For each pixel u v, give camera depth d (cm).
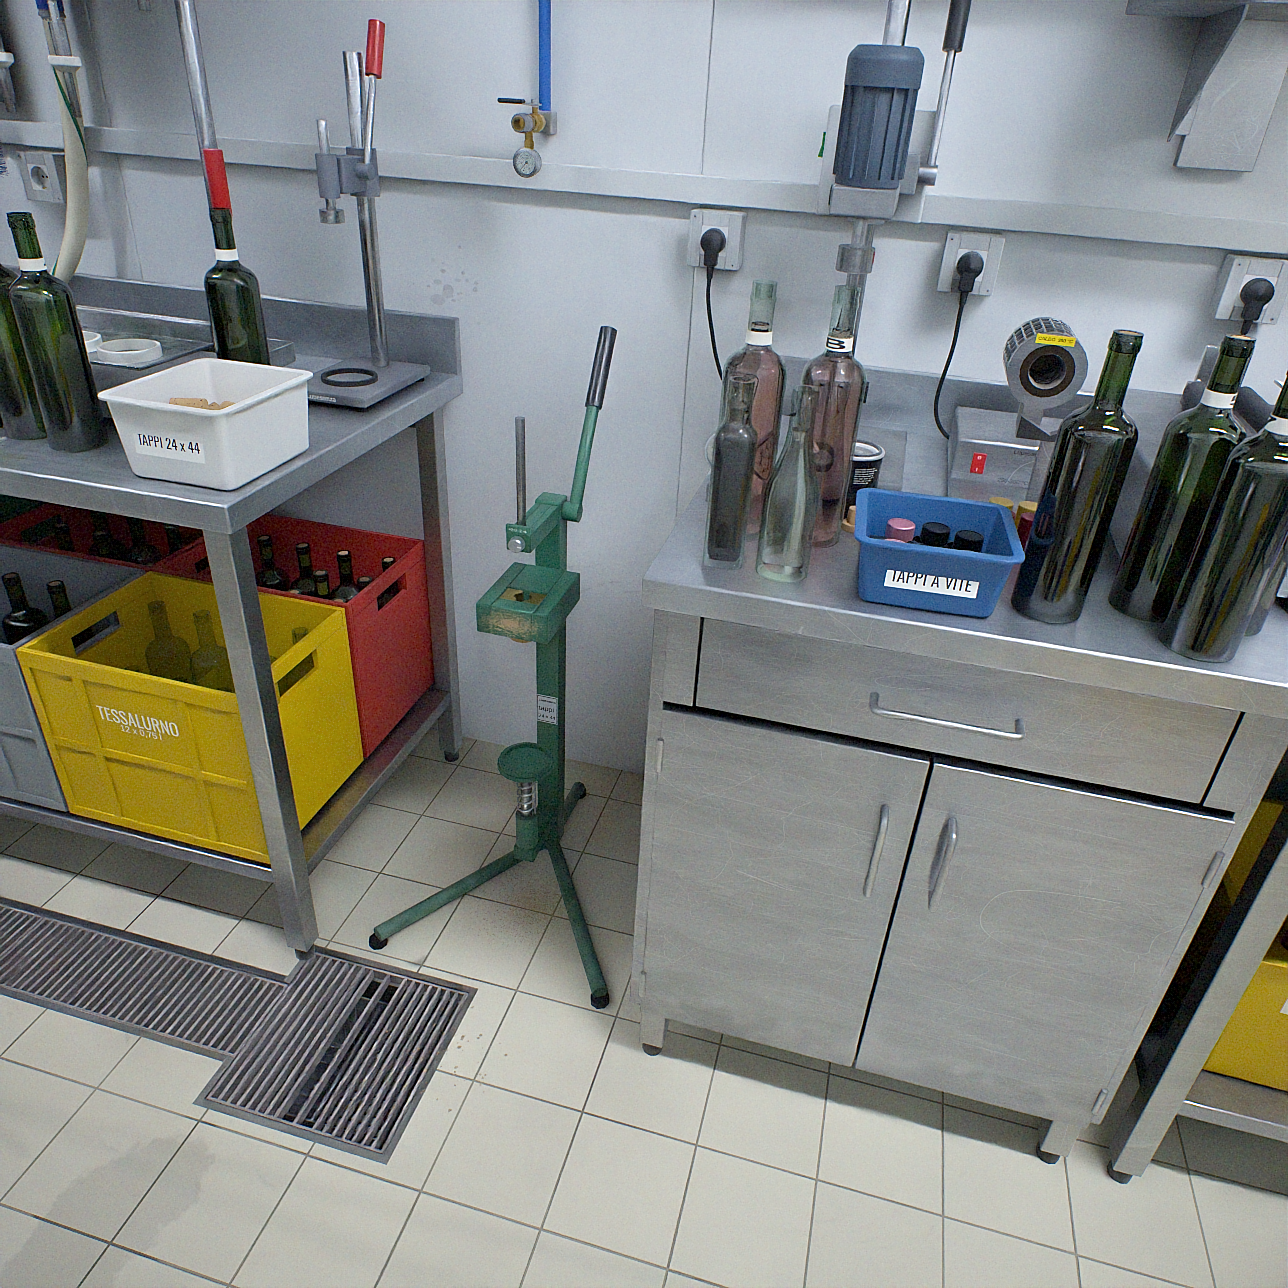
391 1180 134.4
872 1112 147.3
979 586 100.1
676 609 108.1
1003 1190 137.8
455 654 204.3
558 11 146.4
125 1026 153.3
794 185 147.6
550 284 167.2
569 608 155.4
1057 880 113.9
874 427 150.5
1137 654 97.7
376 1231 128.4
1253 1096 130.7
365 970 166.4
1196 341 145.5
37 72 173.0
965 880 117.5
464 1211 131.2
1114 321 147.1
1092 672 98.7
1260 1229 134.9
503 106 155.1
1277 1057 128.7
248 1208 130.0
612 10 144.4
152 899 176.7
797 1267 127.2
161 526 206.2
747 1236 130.4
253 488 123.2
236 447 119.9
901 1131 144.8
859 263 123.0
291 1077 147.3
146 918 172.7
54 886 178.2
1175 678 96.6
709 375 167.7
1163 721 100.8
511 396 179.5
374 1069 149.6
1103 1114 133.2
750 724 115.3
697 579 107.3
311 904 162.7
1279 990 122.9
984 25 133.5
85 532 206.9
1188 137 131.5
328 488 200.6
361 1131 140.9
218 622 173.7
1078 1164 141.8
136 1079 145.5
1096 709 102.2
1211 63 116.9
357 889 181.6
